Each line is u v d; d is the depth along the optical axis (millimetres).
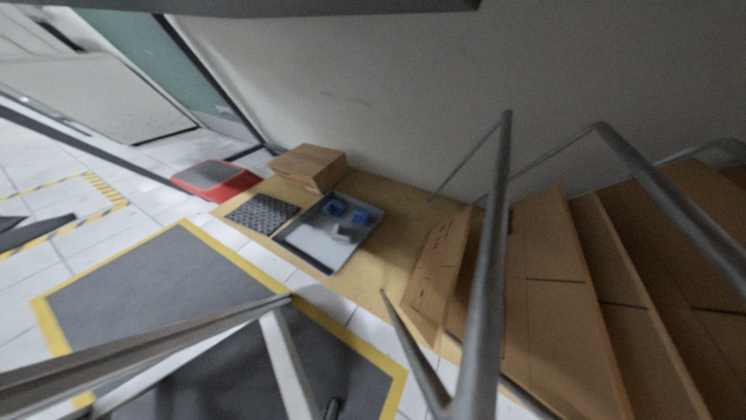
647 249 233
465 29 273
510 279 266
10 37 756
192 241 657
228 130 1211
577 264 191
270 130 911
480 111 367
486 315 70
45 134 460
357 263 469
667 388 129
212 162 734
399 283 433
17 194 841
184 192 805
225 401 372
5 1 196
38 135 1319
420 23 291
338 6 197
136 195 847
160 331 198
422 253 480
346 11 238
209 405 368
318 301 517
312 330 463
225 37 506
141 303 505
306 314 489
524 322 208
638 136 290
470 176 545
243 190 710
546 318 188
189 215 756
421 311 262
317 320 480
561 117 314
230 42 514
